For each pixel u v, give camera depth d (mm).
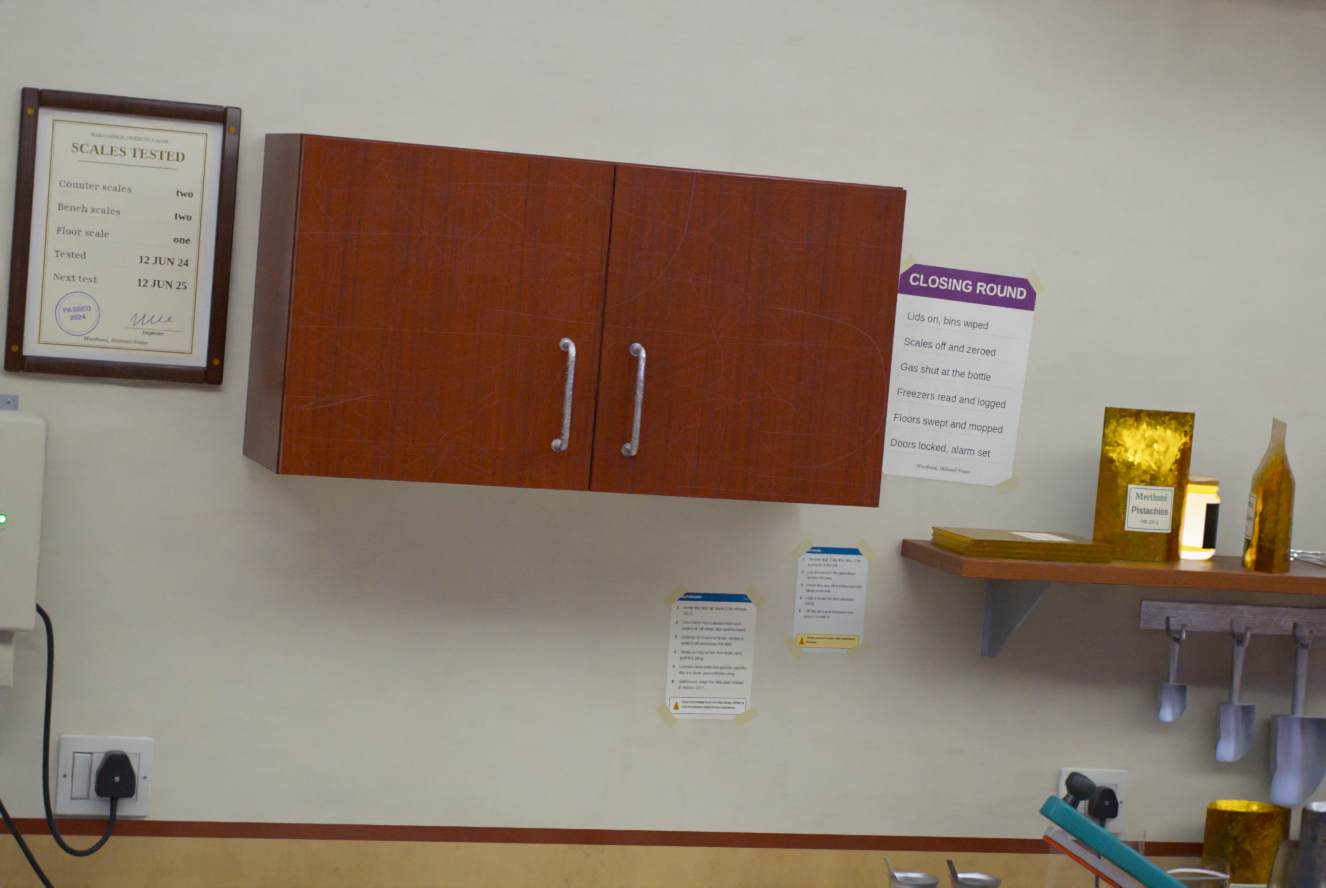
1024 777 4448
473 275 3853
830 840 4366
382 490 4124
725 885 4325
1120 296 4420
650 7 4170
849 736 4360
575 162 3879
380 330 3825
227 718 4090
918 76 4295
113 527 4021
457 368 3859
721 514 4271
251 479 4069
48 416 3982
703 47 4198
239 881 4116
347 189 3795
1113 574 4215
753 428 3984
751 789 4323
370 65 4064
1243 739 4514
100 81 3962
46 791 3980
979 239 4346
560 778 4237
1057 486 4419
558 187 3875
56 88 3946
